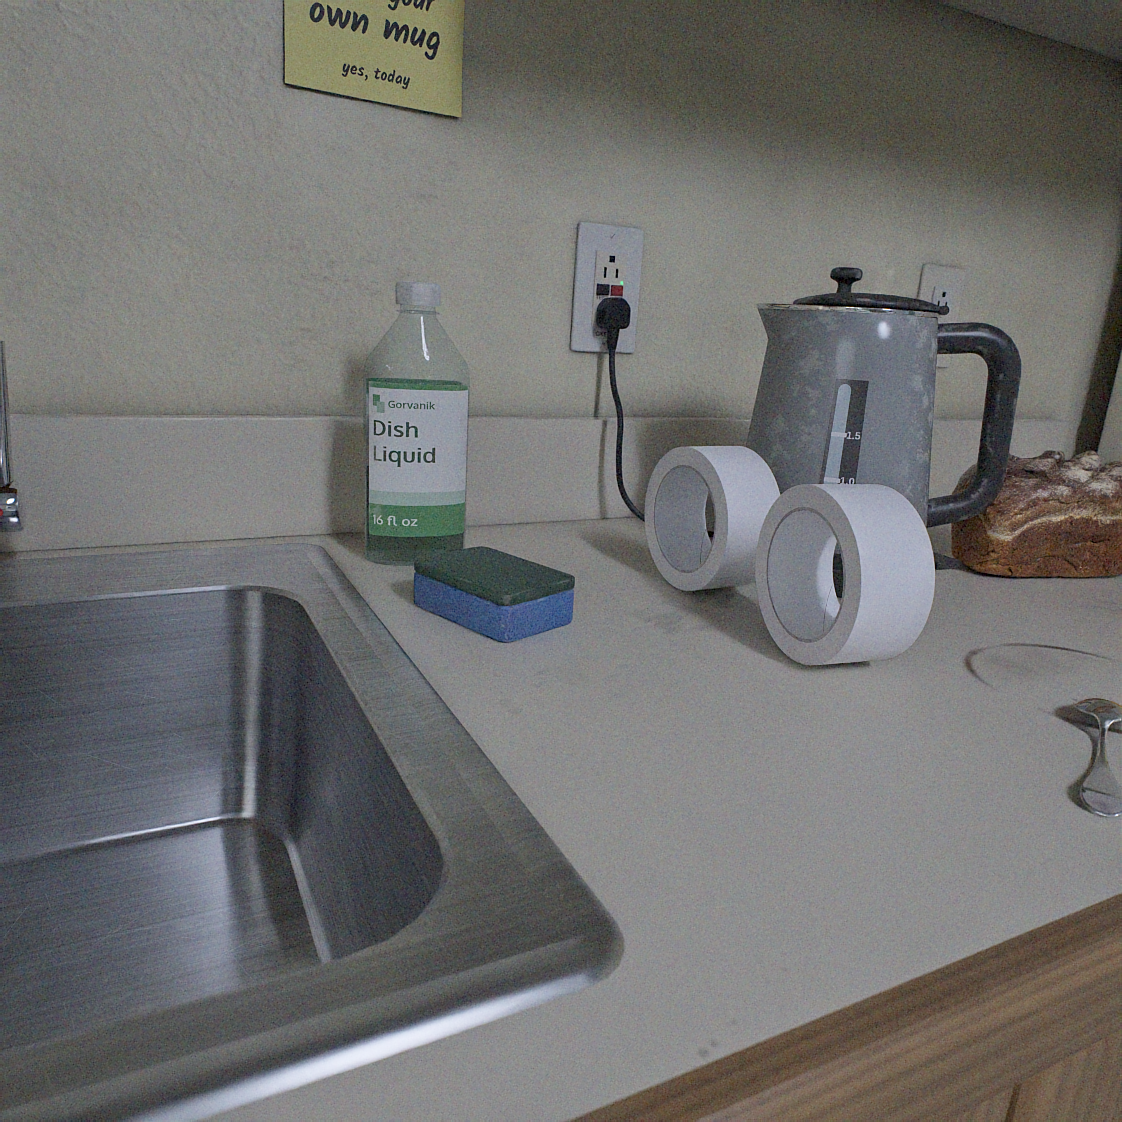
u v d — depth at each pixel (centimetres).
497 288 75.3
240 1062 21.4
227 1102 20.6
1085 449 120.1
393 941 26.0
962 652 54.1
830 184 88.2
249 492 68.7
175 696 57.2
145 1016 22.7
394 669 45.4
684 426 85.9
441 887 28.9
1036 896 30.4
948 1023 24.7
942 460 104.5
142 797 57.6
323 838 50.0
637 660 49.5
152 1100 20.2
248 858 56.5
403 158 68.8
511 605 50.2
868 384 61.3
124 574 58.3
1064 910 29.7
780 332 65.1
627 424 82.9
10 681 52.6
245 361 67.7
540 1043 22.9
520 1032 23.3
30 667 52.9
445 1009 23.4
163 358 65.0
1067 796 37.4
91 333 62.5
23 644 52.5
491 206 73.1
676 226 81.6
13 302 59.9
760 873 30.7
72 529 63.7
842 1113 22.8
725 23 78.1
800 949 27.1
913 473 63.6
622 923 27.7
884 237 93.4
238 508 68.7
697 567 61.0
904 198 93.1
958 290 99.8
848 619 45.7
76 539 64.0
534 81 71.8
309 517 71.4
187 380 66.2
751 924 28.1
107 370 63.6
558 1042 23.0
